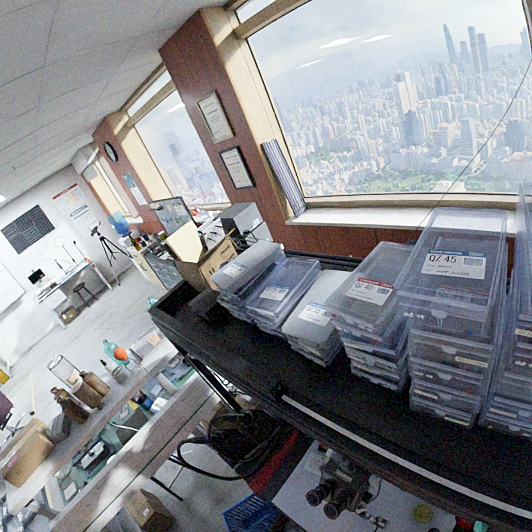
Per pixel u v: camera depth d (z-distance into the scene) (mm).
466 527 608
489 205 1250
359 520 764
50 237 4936
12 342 4602
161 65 2050
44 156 2933
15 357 4649
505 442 291
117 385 1163
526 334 211
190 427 1371
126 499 1137
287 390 501
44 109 1561
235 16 1463
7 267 4417
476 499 256
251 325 693
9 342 4558
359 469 710
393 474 330
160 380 1267
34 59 896
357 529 743
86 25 898
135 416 1492
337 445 410
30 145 2131
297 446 1062
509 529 219
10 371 4431
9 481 791
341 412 431
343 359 513
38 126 1798
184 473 1867
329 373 500
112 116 2922
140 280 5278
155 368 1184
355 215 1738
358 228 1695
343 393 457
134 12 1013
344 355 519
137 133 3178
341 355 521
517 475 253
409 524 694
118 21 1021
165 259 3088
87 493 995
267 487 966
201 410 1406
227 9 1394
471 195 1335
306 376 514
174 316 866
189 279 878
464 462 299
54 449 959
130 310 4392
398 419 386
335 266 757
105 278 5870
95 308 5082
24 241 4575
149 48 1587
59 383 3453
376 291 392
